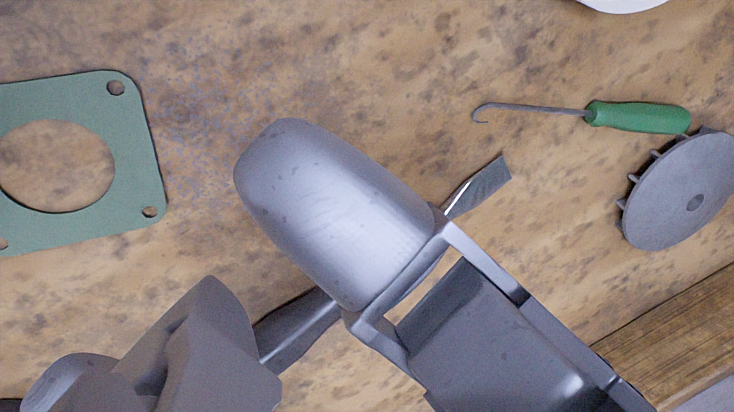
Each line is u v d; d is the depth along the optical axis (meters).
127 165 0.262
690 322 0.480
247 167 0.101
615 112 0.338
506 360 0.096
